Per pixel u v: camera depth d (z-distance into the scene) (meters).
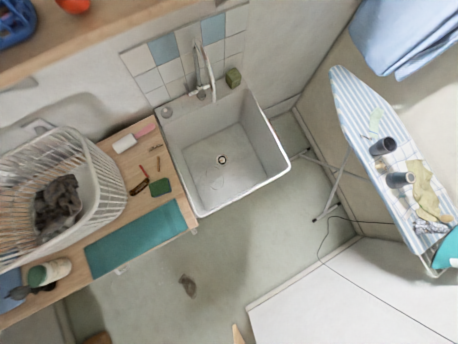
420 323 0.666
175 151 0.931
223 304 1.505
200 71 0.782
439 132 0.787
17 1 0.258
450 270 0.824
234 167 1.137
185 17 0.545
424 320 0.693
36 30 0.297
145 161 0.792
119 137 0.810
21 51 0.288
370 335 0.759
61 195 0.635
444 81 0.702
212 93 0.597
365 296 0.969
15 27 0.289
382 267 1.099
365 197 1.385
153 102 0.811
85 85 0.578
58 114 0.618
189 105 0.868
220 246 1.592
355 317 0.883
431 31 0.625
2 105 0.490
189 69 0.741
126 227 0.730
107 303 1.478
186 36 0.598
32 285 0.574
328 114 1.410
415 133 0.884
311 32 0.901
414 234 0.781
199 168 1.130
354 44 0.913
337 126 1.373
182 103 0.869
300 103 1.684
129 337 1.435
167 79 0.731
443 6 0.579
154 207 0.757
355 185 1.439
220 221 1.632
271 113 1.698
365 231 1.531
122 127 0.867
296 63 1.114
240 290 1.529
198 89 0.803
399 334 0.698
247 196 1.678
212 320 1.479
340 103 0.894
